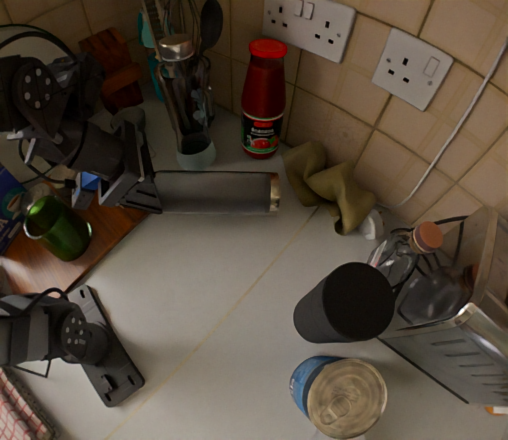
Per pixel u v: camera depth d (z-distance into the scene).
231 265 0.381
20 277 0.320
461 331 0.175
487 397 0.198
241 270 0.377
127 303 0.336
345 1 0.247
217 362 0.305
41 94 0.151
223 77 0.503
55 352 0.182
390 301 0.216
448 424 0.243
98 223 0.389
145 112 0.564
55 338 0.186
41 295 0.177
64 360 0.228
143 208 0.344
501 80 0.183
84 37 0.411
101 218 0.394
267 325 0.336
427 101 0.264
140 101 0.577
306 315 0.269
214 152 0.477
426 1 0.185
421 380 0.289
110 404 0.247
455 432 0.233
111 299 0.336
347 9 0.248
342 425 0.184
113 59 0.445
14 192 0.330
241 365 0.305
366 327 0.203
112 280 0.352
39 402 0.229
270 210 0.385
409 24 0.219
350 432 0.180
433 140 0.300
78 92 0.201
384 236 0.420
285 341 0.325
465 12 0.164
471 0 0.150
